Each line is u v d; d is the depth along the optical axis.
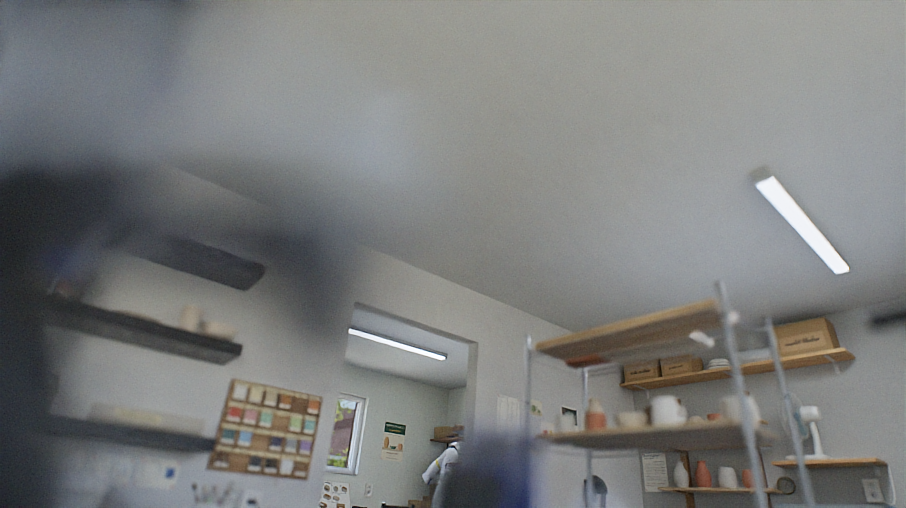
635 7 1.370
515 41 1.507
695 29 1.416
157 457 1.822
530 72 1.611
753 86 1.584
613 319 3.585
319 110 0.096
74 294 0.106
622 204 2.255
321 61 1.632
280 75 1.699
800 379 3.216
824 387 3.088
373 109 0.102
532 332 3.559
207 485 1.900
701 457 3.541
